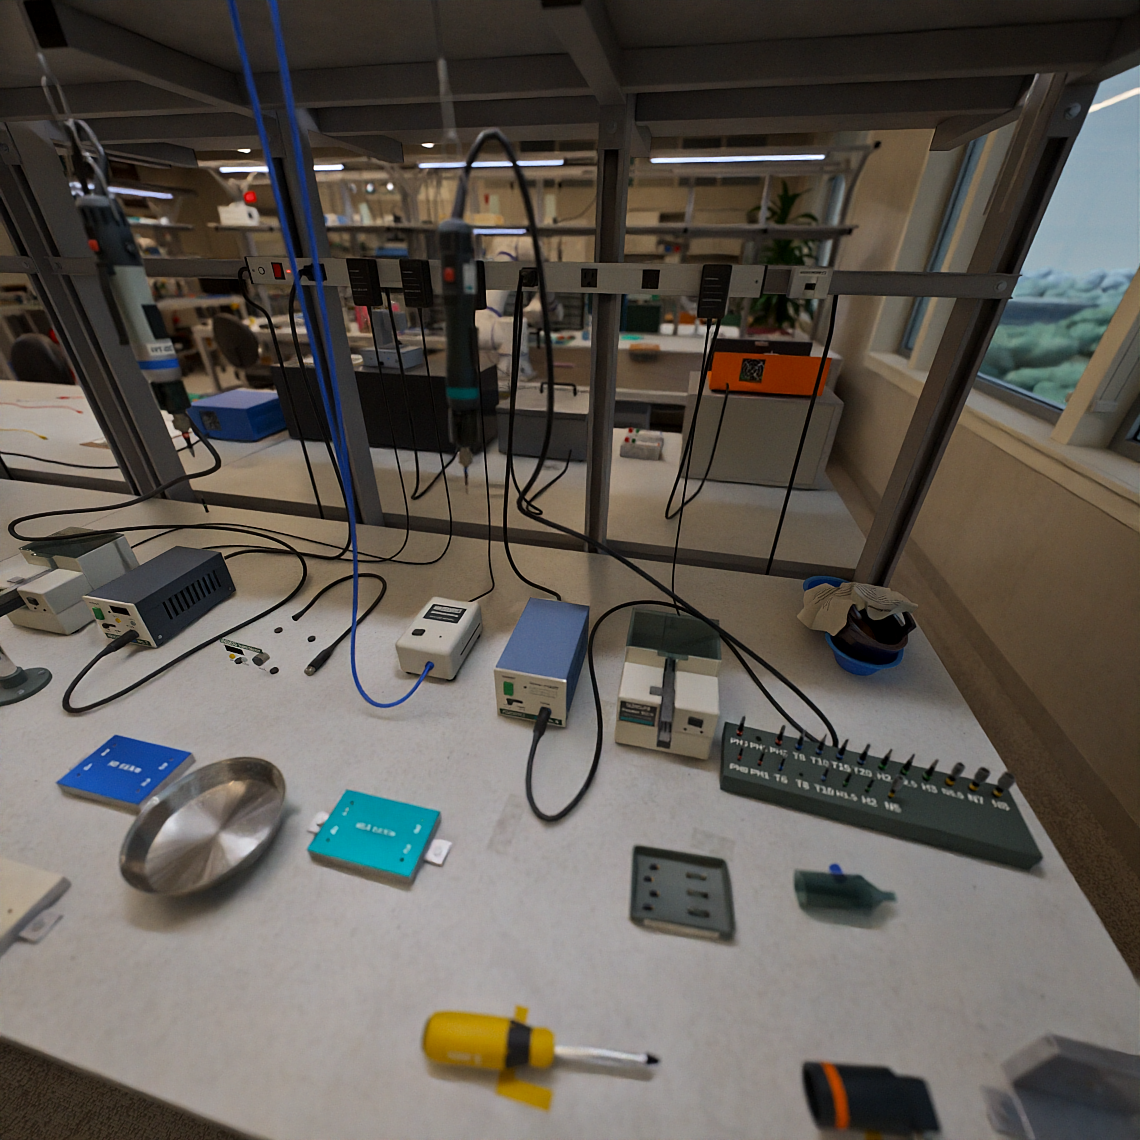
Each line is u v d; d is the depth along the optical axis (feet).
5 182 3.238
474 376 1.632
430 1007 1.402
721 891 1.663
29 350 9.235
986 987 1.459
